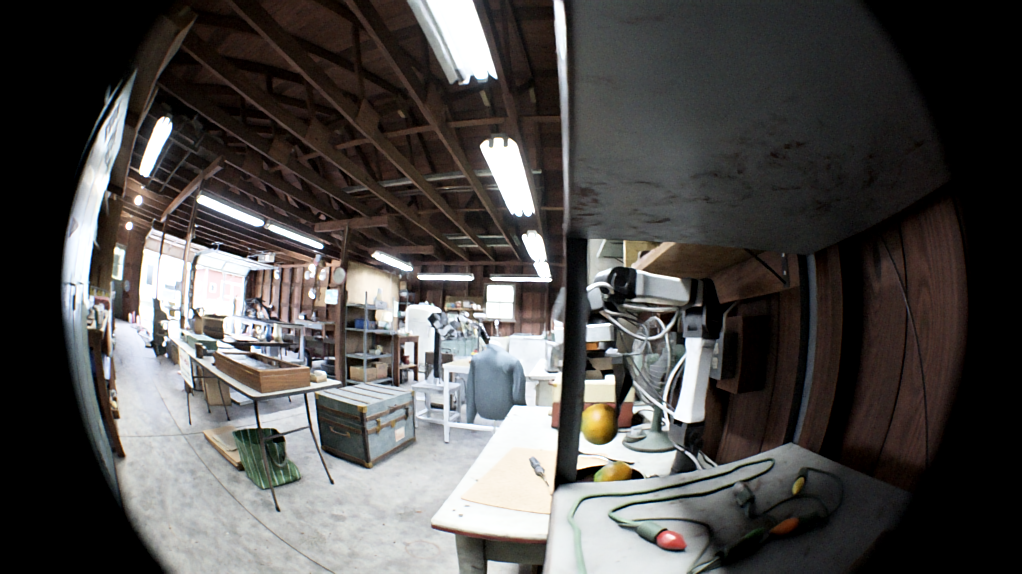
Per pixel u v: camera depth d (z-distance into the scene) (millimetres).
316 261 7261
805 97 81
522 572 967
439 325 3237
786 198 216
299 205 6231
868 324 229
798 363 374
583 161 229
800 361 373
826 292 392
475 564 461
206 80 1002
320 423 2038
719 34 76
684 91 128
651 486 360
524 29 2365
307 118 3922
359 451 1958
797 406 362
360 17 1002
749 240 368
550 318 7605
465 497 562
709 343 637
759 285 570
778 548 97
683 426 617
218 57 630
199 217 3366
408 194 4119
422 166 5427
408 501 1583
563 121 475
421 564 942
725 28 69
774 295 627
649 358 911
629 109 157
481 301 7791
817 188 171
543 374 1986
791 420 360
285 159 2555
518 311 7703
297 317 8599
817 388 380
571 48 114
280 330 3057
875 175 85
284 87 2439
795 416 359
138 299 2454
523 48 2628
